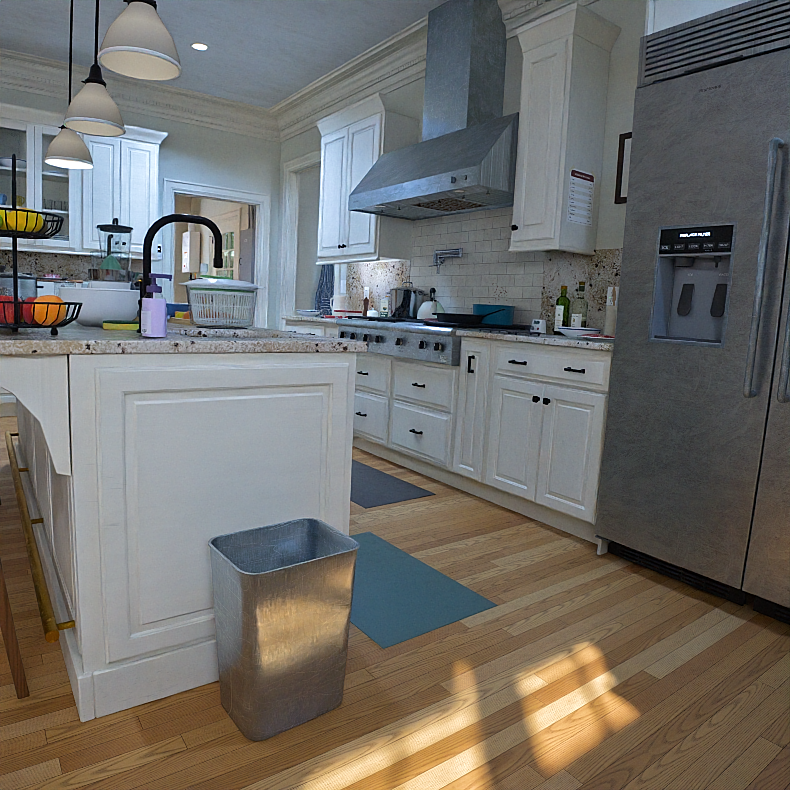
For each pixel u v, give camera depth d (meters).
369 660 1.686
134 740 1.310
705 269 2.159
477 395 3.122
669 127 2.119
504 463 2.970
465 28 3.506
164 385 1.358
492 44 3.573
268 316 6.519
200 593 1.482
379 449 4.048
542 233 3.070
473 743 1.367
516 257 3.655
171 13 3.920
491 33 3.556
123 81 5.192
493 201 3.632
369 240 4.403
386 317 4.193
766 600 1.995
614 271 3.089
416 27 3.984
